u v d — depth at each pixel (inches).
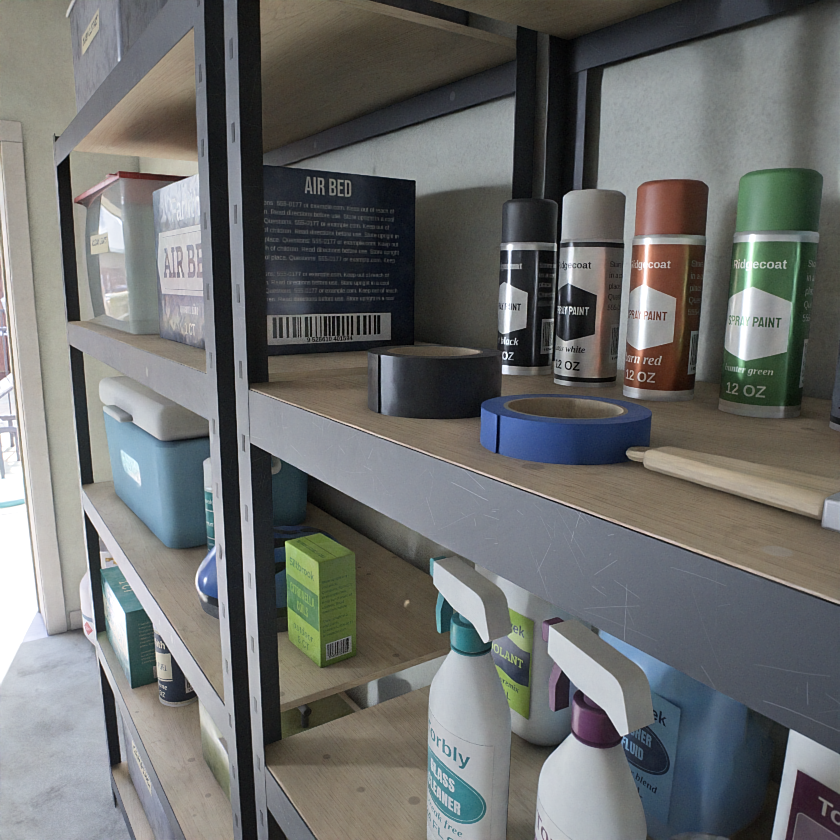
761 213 21.61
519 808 28.15
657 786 25.47
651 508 13.27
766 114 27.78
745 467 14.25
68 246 67.43
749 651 10.47
